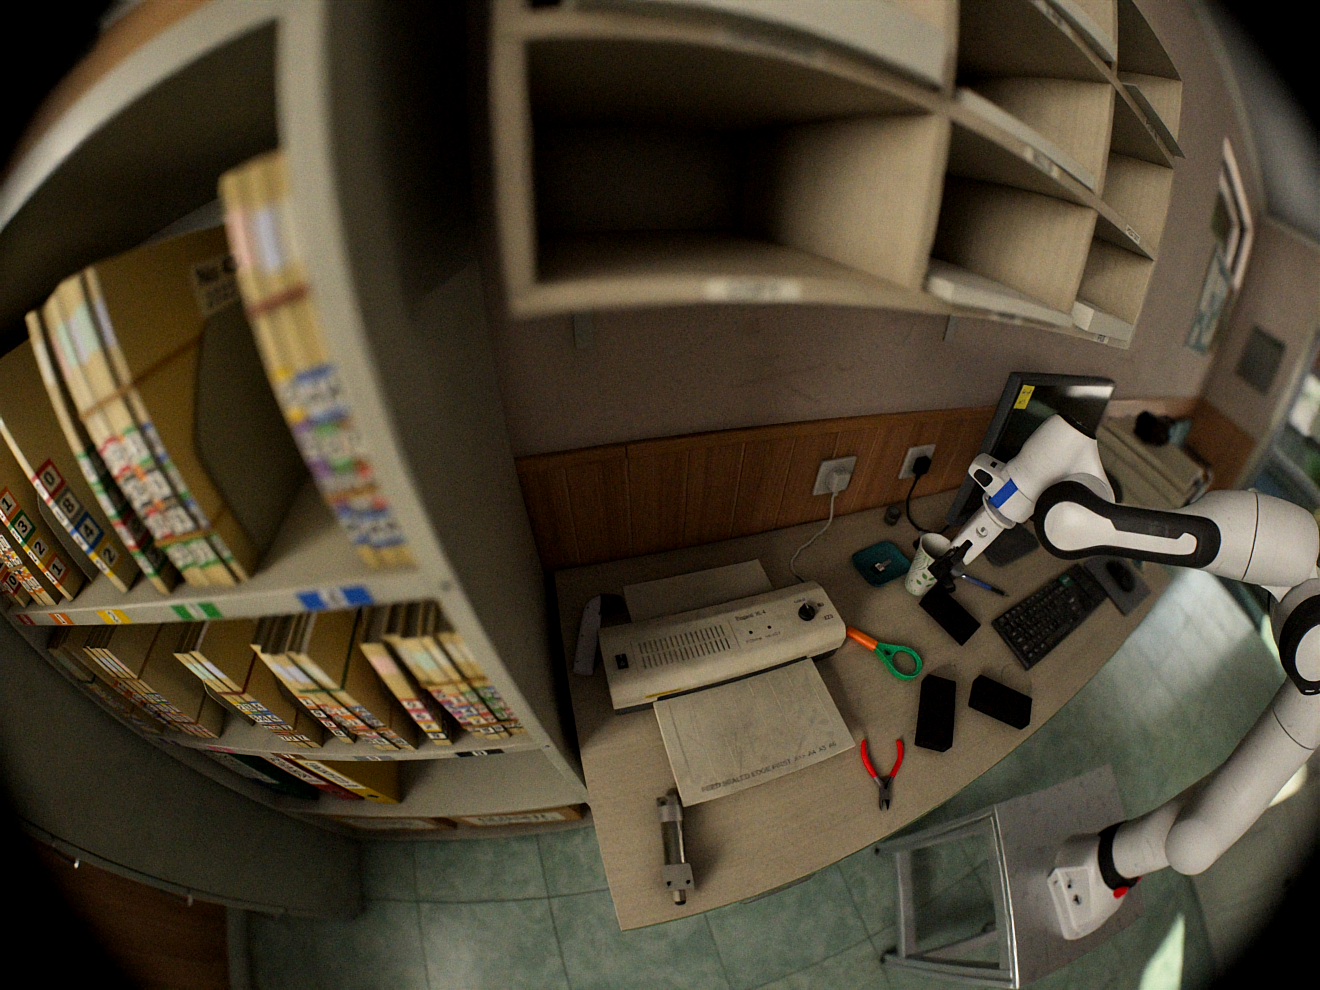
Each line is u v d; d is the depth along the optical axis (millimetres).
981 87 275
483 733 413
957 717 531
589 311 510
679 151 405
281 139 176
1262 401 1126
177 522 158
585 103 256
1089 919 244
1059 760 960
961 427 857
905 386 742
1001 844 453
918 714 543
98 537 142
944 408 812
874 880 801
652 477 705
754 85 198
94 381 89
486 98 314
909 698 569
